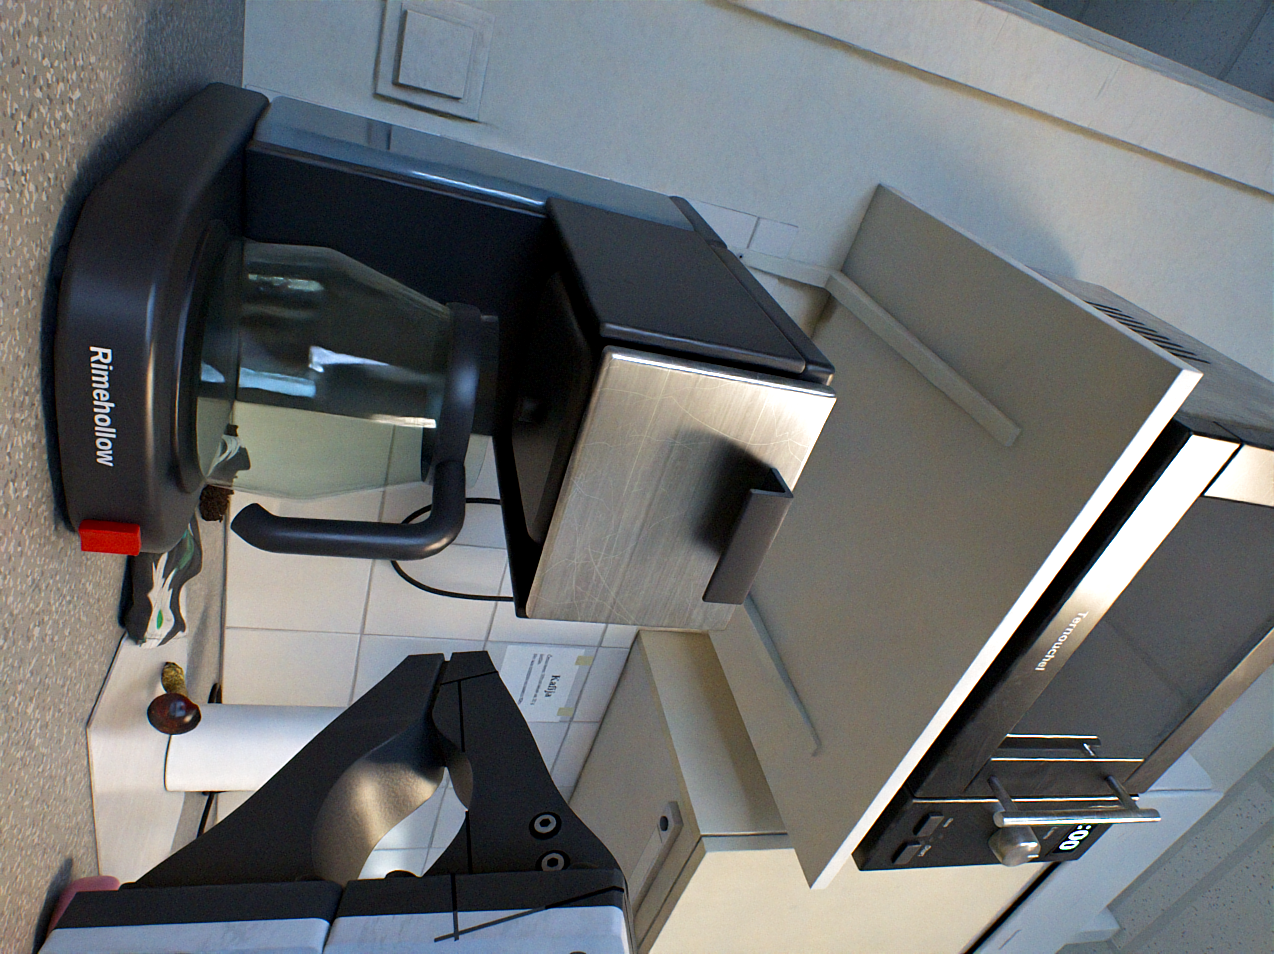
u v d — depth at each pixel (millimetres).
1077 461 540
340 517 881
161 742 640
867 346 781
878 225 788
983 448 622
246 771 689
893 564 705
